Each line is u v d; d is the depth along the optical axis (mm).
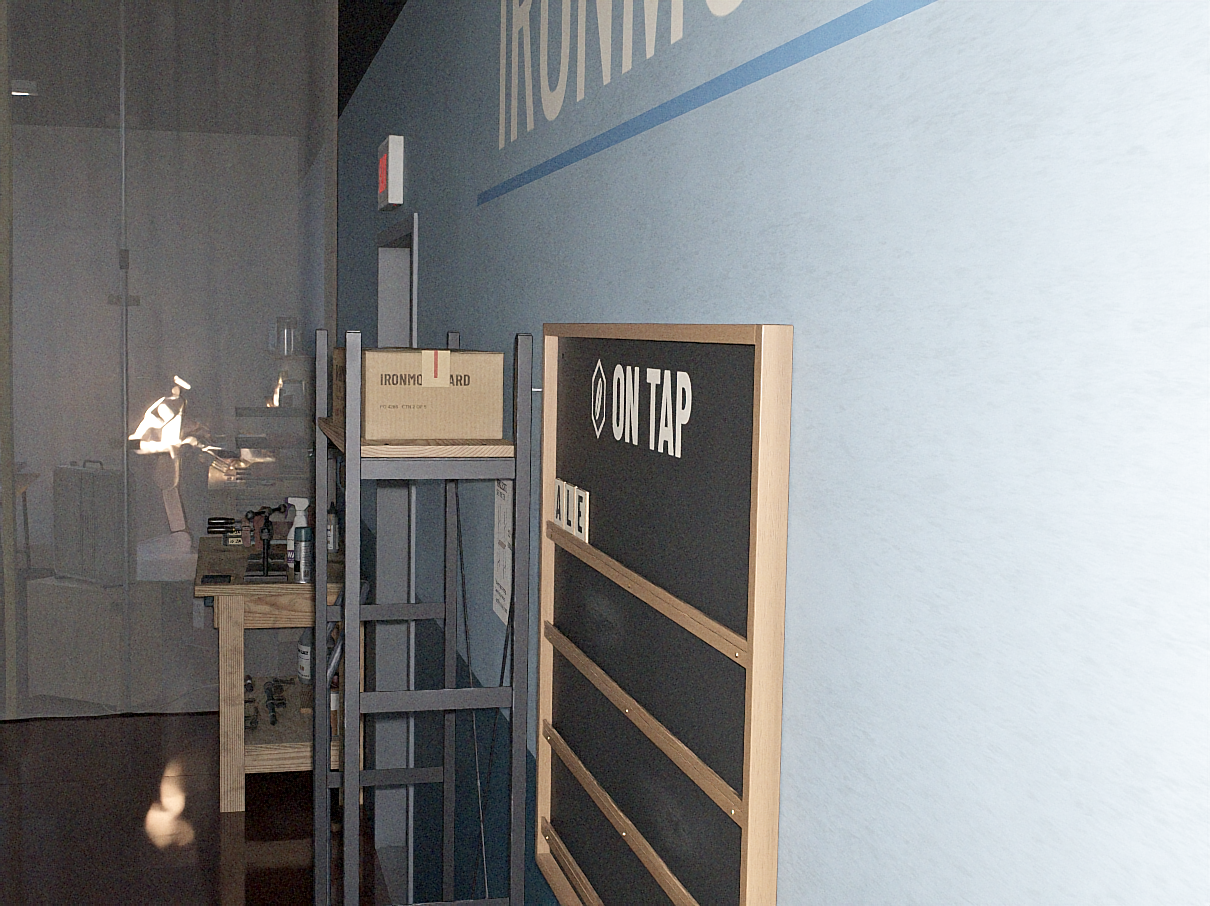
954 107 1117
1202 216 834
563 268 2394
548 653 2413
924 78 1165
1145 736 888
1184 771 851
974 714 1090
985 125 1072
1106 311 926
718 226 1649
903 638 1204
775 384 1427
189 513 10632
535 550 2613
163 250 10437
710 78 1674
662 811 1814
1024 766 1022
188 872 4987
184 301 10500
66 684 7170
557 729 2381
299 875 4982
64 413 10371
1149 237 883
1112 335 920
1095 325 938
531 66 2636
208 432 10616
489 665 3064
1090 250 943
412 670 4261
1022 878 1025
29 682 7262
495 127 2982
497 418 2611
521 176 2723
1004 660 1048
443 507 3691
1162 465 871
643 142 1940
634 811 1938
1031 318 1012
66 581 7239
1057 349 981
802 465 1413
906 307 1197
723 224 1632
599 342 2110
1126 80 904
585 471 2193
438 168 3763
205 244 10501
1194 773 842
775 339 1423
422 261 4064
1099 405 934
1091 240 942
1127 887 905
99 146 10276
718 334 1543
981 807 1080
